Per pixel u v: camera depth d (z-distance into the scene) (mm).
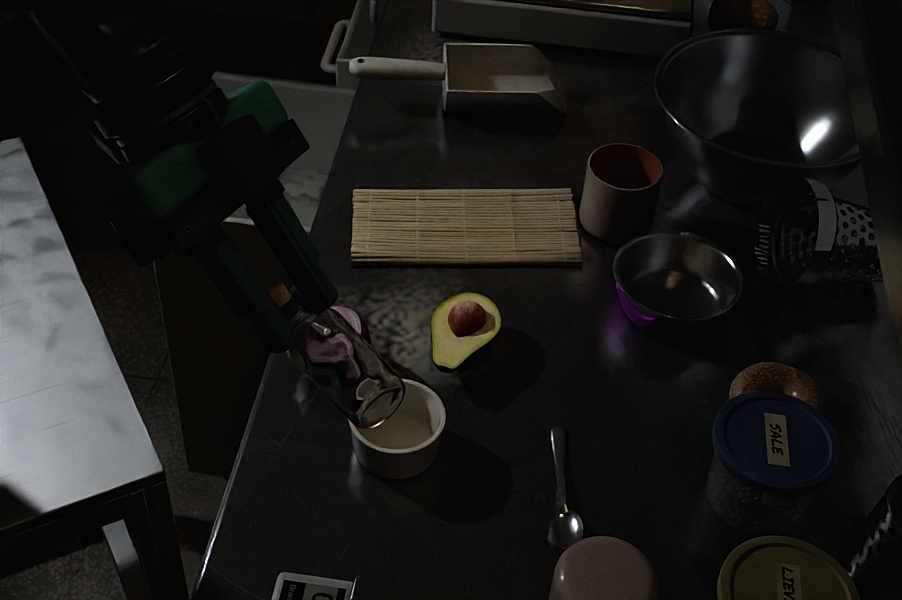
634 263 1224
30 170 1477
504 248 1248
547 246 1253
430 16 1587
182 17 3186
